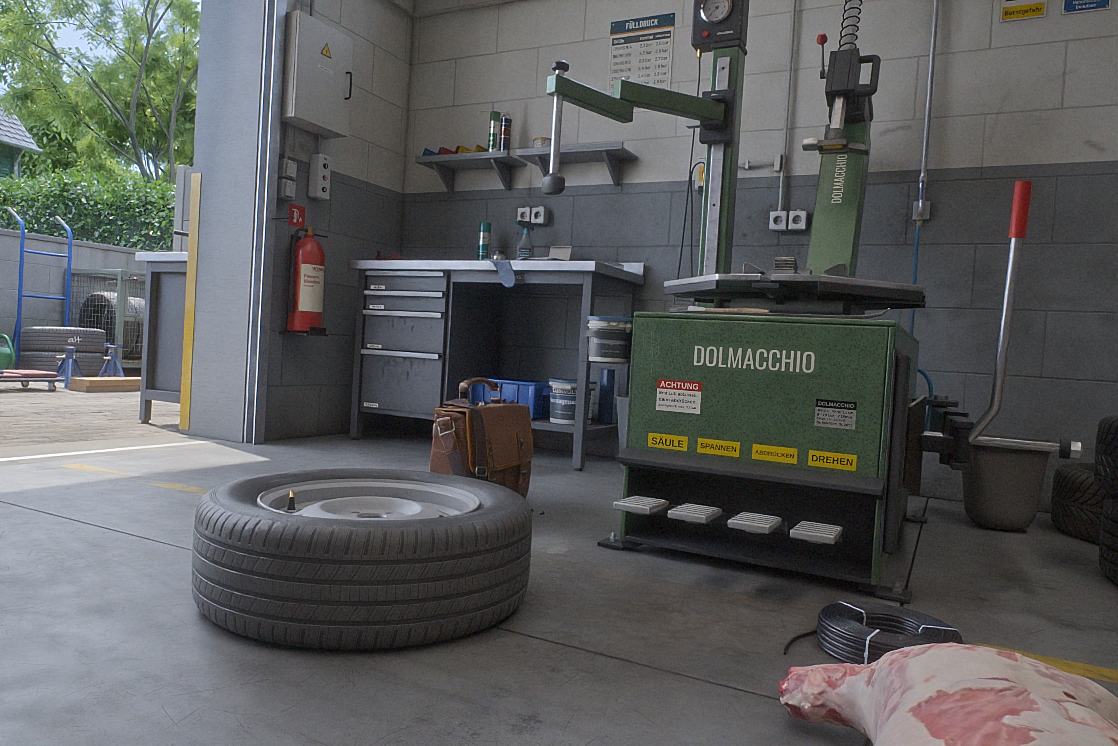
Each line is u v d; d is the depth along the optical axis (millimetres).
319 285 3559
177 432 3647
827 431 1721
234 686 1082
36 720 958
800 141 3323
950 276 3060
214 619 1267
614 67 3714
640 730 1028
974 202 3023
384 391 3677
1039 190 2925
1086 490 2416
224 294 3487
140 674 1102
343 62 3641
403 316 3628
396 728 993
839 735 1048
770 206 3380
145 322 3911
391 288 3661
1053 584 1891
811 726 1069
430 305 3558
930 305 3092
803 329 1746
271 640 1216
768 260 3382
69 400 4803
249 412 3439
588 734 1008
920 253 3109
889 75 3164
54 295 7221
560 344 3843
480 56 4064
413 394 3600
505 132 3844
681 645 1340
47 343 6388
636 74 3662
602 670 1214
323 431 3867
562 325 3838
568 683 1159
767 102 3388
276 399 3586
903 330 1878
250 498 1436
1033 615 1633
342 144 3852
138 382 5745
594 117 3765
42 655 1144
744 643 1368
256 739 945
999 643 1448
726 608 1555
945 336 3067
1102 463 1965
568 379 3609
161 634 1249
